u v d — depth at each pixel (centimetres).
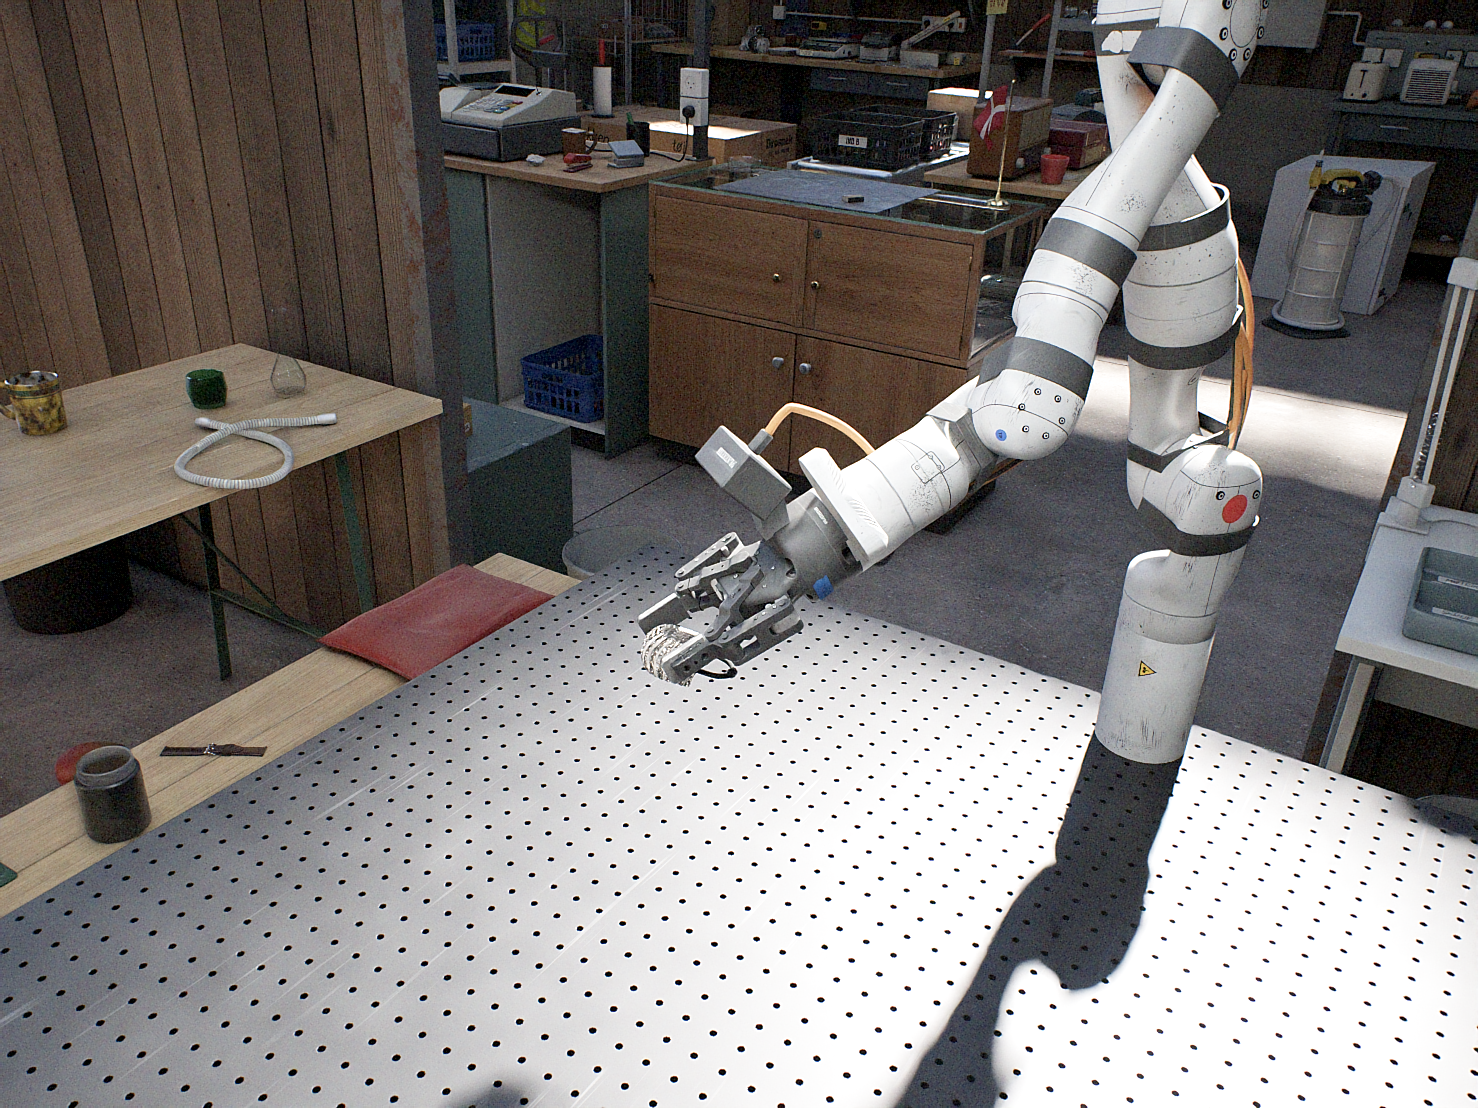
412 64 217.8
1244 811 117.6
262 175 248.4
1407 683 223.1
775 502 86.8
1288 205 619.0
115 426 221.4
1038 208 356.7
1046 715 131.0
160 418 225.7
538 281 428.9
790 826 113.0
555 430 288.1
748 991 95.7
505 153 390.6
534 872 106.3
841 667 138.1
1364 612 179.4
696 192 366.9
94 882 103.6
